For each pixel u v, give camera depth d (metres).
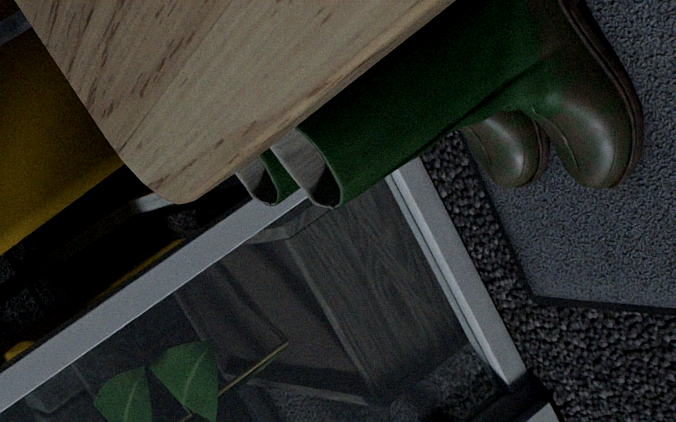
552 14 1.035
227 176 0.255
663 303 1.239
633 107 1.069
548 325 1.480
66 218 2.778
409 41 0.980
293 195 1.420
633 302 1.285
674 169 1.091
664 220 1.148
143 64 0.236
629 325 1.328
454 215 1.507
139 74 0.242
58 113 2.108
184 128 0.239
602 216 1.228
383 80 0.968
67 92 2.111
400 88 0.973
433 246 1.520
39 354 1.317
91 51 0.258
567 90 1.054
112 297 1.344
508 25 1.016
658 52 1.015
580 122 1.079
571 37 1.047
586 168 1.120
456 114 1.021
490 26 1.009
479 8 1.004
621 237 1.223
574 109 1.066
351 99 0.958
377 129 0.970
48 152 2.106
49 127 2.102
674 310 1.235
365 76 0.964
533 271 1.414
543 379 1.579
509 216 1.383
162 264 1.363
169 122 0.244
